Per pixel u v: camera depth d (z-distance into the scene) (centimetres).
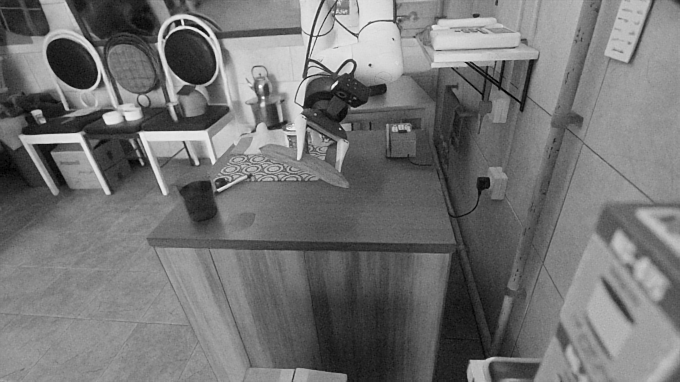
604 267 21.2
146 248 179.6
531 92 80.6
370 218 71.2
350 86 65.2
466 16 144.4
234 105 246.0
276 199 79.8
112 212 212.2
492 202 110.1
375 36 77.3
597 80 55.1
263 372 58.8
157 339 131.3
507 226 96.5
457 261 157.7
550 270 71.2
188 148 269.0
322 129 71.1
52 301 151.1
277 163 95.3
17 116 219.7
